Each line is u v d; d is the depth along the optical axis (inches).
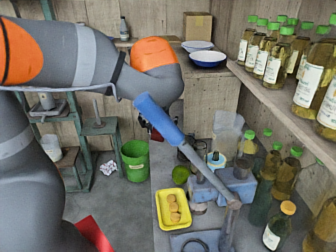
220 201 19.62
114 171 87.19
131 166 77.95
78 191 78.90
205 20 62.58
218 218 30.09
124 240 64.21
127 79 19.06
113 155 95.08
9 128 16.85
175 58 22.25
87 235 35.32
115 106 86.06
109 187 80.49
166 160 39.65
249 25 45.66
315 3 28.00
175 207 30.69
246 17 46.74
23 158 18.49
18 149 17.76
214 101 40.66
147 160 79.88
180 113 53.57
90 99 83.23
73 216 70.60
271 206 31.72
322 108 17.56
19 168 18.86
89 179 81.17
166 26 73.38
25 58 14.09
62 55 15.89
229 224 22.66
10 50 13.30
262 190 34.12
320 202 29.41
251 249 26.65
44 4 54.98
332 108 16.62
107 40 18.32
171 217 29.40
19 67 14.07
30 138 18.87
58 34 15.72
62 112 69.75
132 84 19.40
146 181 82.97
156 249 26.59
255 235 28.11
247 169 18.55
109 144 95.26
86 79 17.85
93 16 68.82
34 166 20.50
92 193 78.20
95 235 35.32
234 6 52.40
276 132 38.58
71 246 25.69
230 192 18.09
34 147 19.57
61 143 91.90
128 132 93.19
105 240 34.66
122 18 66.16
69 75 16.94
